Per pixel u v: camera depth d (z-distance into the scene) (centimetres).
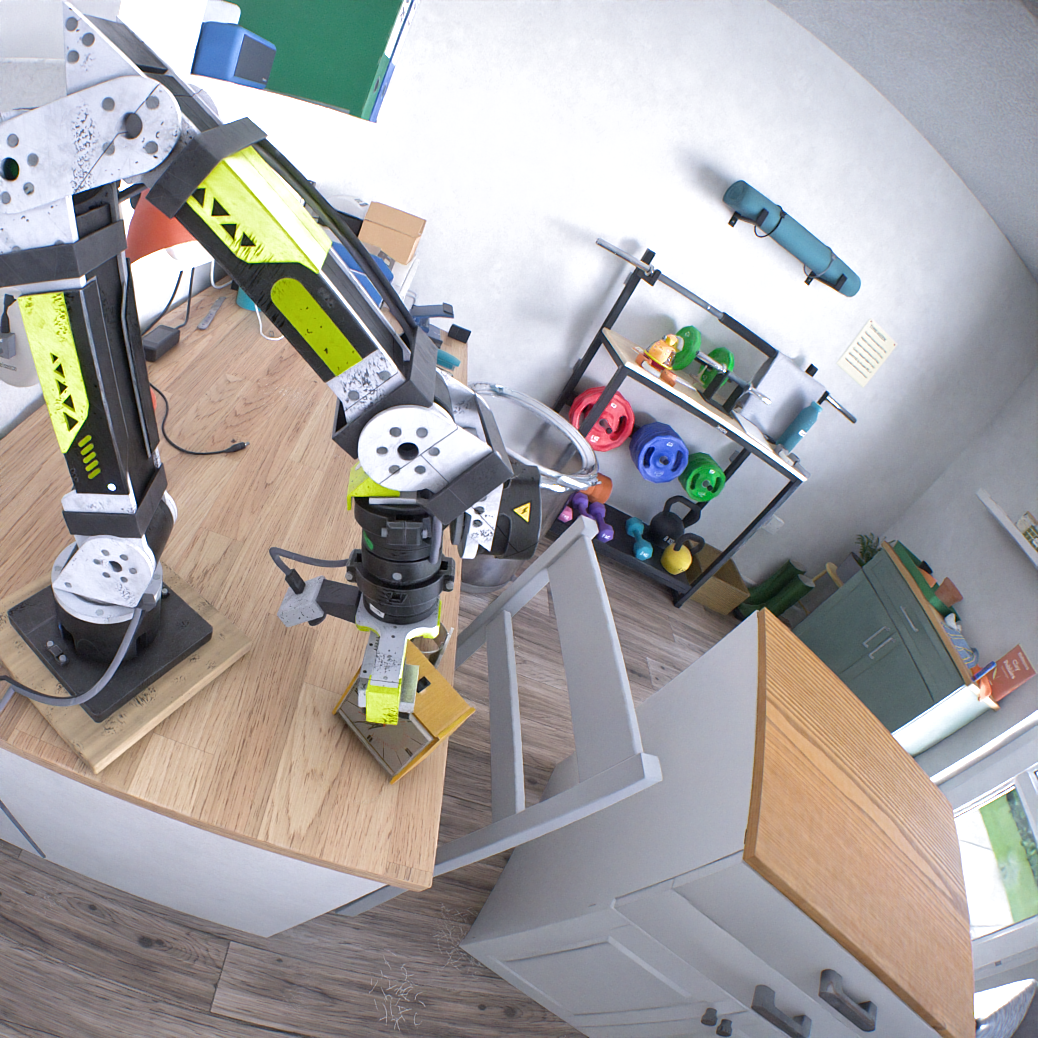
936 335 133.8
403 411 26.5
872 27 57.1
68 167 17.5
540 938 86.3
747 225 139.6
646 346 186.4
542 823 53.7
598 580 62.3
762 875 50.7
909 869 56.6
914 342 140.6
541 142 141.9
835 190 116.6
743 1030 66.2
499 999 101.4
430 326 132.1
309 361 24.9
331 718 52.3
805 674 80.0
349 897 56.1
